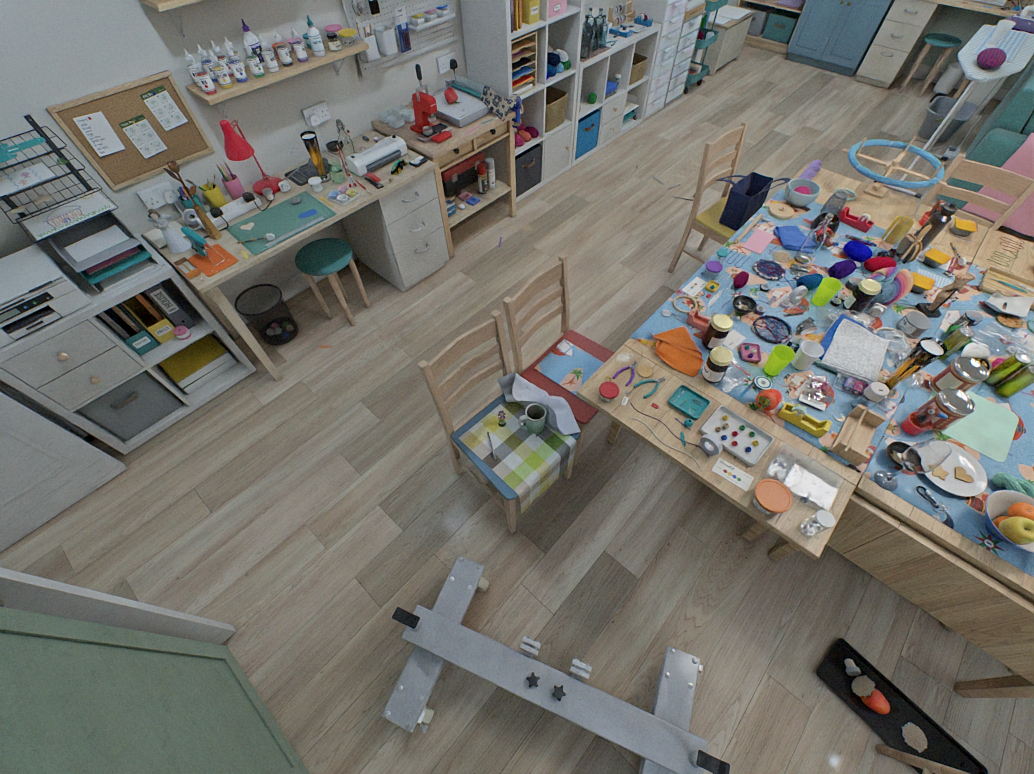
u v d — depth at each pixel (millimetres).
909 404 1586
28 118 1721
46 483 2029
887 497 1394
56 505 2115
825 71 4971
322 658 1808
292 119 2410
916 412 1510
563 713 1538
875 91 4683
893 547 1430
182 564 2018
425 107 2500
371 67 2542
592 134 3855
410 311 2908
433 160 2614
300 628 1871
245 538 2083
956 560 1316
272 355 2704
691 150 4030
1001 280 1939
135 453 2335
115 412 2210
